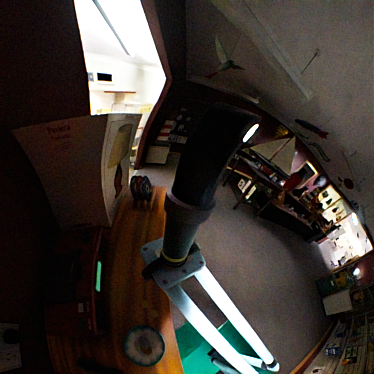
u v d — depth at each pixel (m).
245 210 2.211
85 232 0.191
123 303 0.283
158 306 0.327
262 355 0.180
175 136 1.472
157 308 0.324
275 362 0.185
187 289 1.166
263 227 2.271
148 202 0.411
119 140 0.095
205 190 0.053
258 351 0.178
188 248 0.109
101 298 0.236
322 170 2.588
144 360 0.248
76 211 0.177
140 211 0.394
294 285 2.071
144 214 0.399
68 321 0.131
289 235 2.821
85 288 0.180
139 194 0.342
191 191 0.053
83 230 0.199
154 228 0.401
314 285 2.581
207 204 0.066
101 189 0.178
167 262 0.122
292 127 0.780
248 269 1.630
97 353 0.197
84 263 0.190
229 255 1.561
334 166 1.485
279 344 1.446
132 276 0.318
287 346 1.501
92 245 0.210
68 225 0.192
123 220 0.350
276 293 1.739
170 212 0.065
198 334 1.051
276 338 1.455
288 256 2.339
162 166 1.698
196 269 0.140
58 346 0.108
